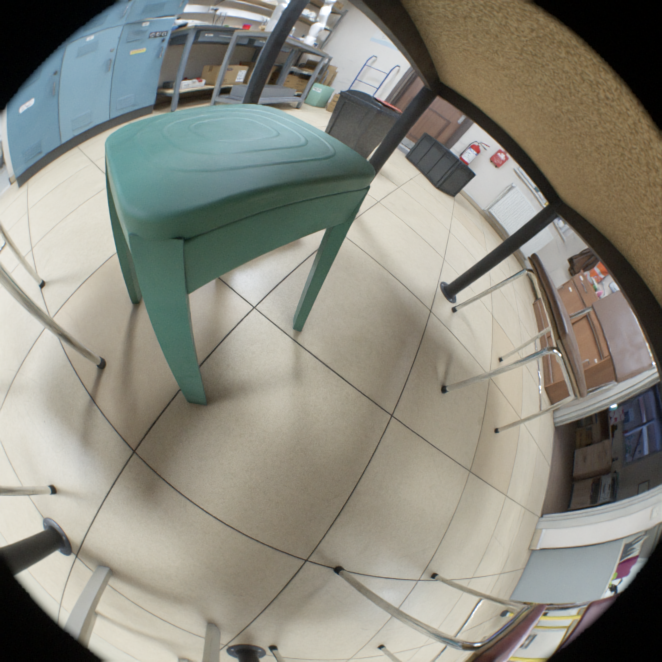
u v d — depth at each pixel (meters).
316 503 0.438
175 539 0.272
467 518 0.556
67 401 0.267
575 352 0.338
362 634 0.235
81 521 0.155
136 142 0.106
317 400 0.544
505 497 0.671
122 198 0.087
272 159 0.154
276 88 1.108
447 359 0.791
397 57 1.143
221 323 0.521
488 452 0.717
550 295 0.417
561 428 1.360
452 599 0.356
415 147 1.759
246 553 0.322
